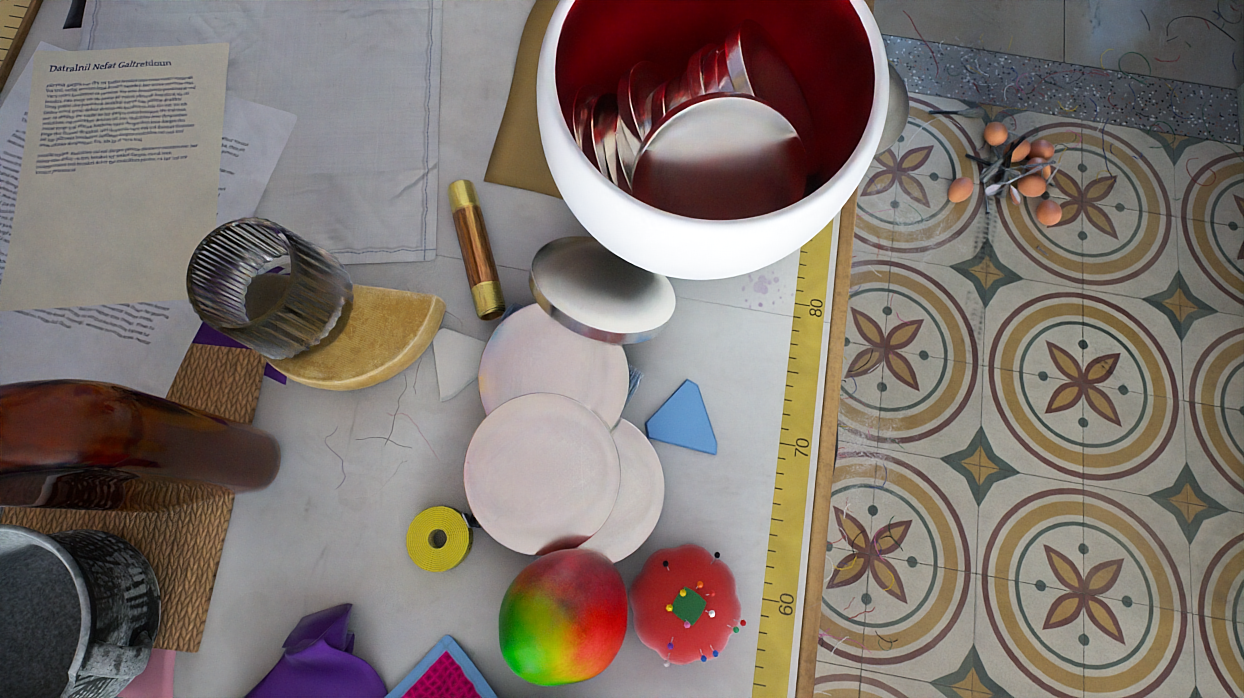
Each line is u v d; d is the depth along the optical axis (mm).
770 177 392
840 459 1344
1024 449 1352
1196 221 1480
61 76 535
